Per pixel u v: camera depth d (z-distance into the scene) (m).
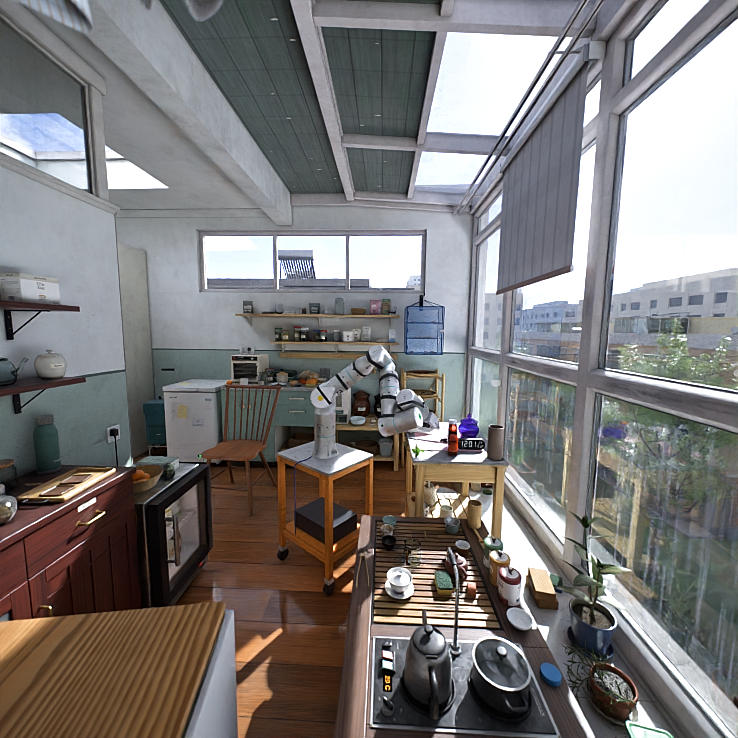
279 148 2.742
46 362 1.328
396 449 3.392
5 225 1.313
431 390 3.732
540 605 1.519
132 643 0.690
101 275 1.761
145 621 0.742
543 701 0.863
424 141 2.497
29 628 0.721
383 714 0.827
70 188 1.563
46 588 1.102
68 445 1.591
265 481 3.160
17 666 0.640
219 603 0.793
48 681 0.614
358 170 3.087
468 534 1.575
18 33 1.397
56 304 1.366
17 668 0.636
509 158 2.344
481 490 2.646
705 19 1.009
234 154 2.293
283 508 2.046
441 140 2.491
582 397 1.600
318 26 1.604
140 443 3.794
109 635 0.707
